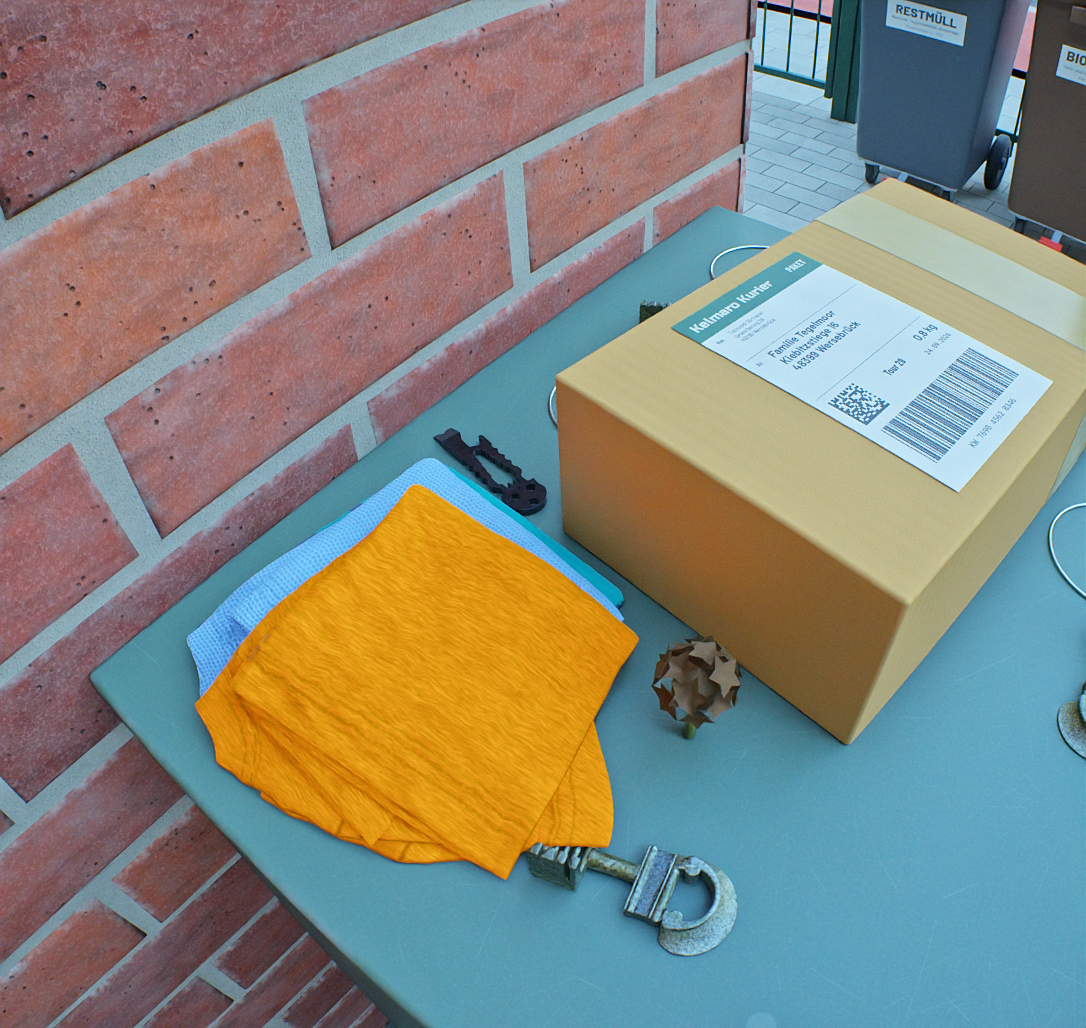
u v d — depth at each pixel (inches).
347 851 12.27
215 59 11.32
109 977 18.64
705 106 21.91
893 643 11.01
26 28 8.98
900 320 14.30
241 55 11.61
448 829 12.08
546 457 17.62
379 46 13.55
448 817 12.12
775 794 12.53
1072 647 13.80
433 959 11.14
